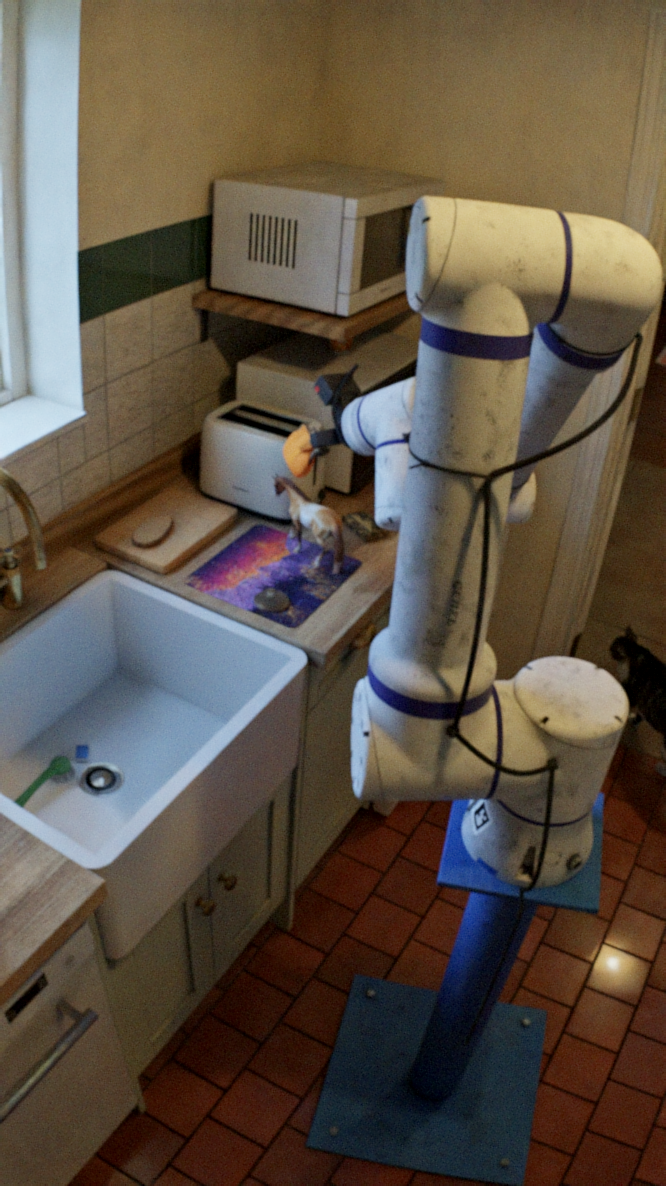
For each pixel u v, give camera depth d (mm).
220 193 1818
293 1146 1654
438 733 1067
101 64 1417
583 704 1122
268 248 1830
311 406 1993
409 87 1973
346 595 1758
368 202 1720
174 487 2063
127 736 1731
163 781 1643
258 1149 1642
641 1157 1632
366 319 1869
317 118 2110
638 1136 1674
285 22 1826
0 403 1771
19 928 1078
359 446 1471
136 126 1573
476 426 896
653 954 2110
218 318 2078
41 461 1714
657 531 3937
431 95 1958
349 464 2018
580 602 2531
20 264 1669
